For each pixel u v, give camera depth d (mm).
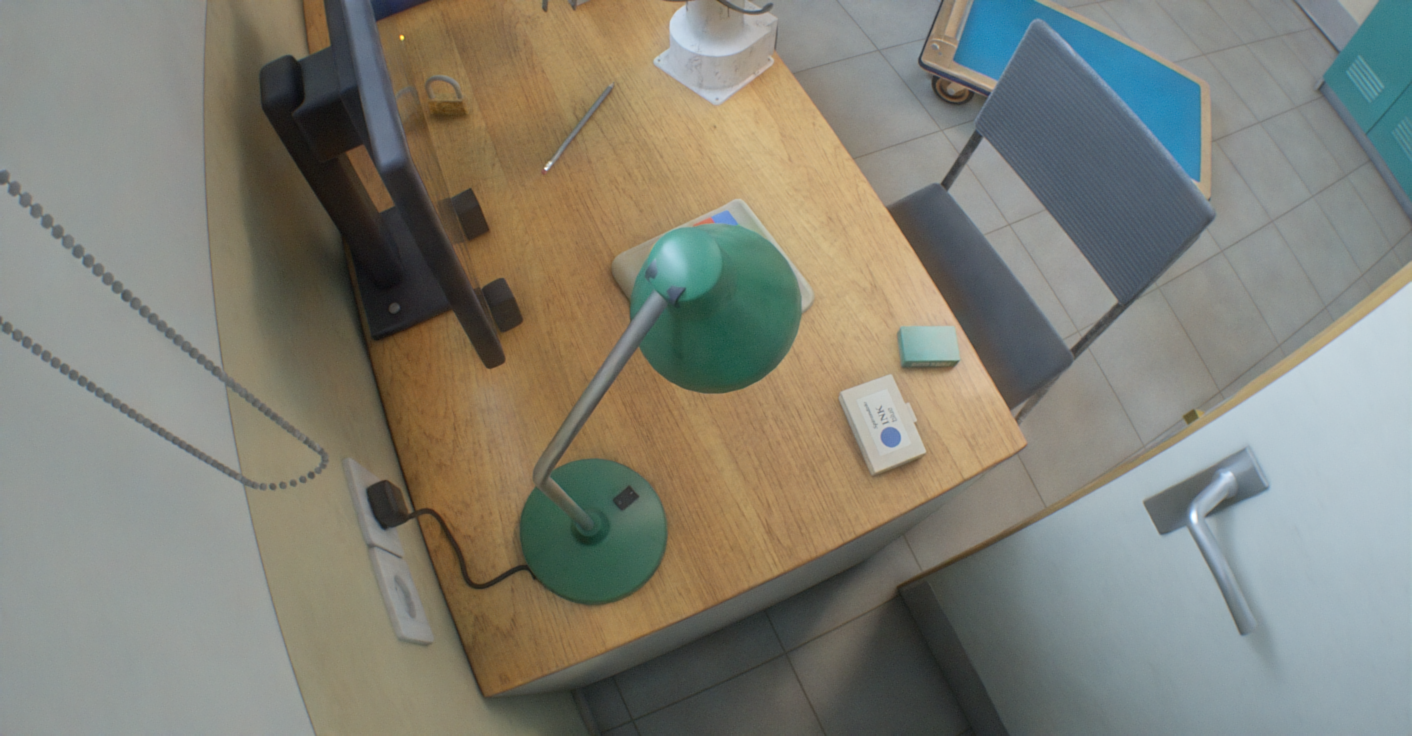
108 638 217
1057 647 928
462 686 690
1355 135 2119
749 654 1451
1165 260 959
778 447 854
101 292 304
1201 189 1720
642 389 879
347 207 751
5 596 166
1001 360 1206
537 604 780
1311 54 2305
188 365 389
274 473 467
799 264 947
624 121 1034
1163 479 618
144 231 374
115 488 266
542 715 992
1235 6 2369
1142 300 1783
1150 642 709
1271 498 484
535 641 764
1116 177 982
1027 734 1120
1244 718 567
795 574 911
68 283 272
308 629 414
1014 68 1065
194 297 428
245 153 628
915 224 1307
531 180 993
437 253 529
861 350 902
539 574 778
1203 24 2286
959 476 841
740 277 506
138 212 370
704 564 801
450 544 803
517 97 1053
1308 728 473
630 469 826
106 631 218
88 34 330
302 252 742
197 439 370
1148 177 930
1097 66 1882
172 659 257
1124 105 931
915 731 1383
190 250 441
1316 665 457
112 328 307
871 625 1473
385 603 584
